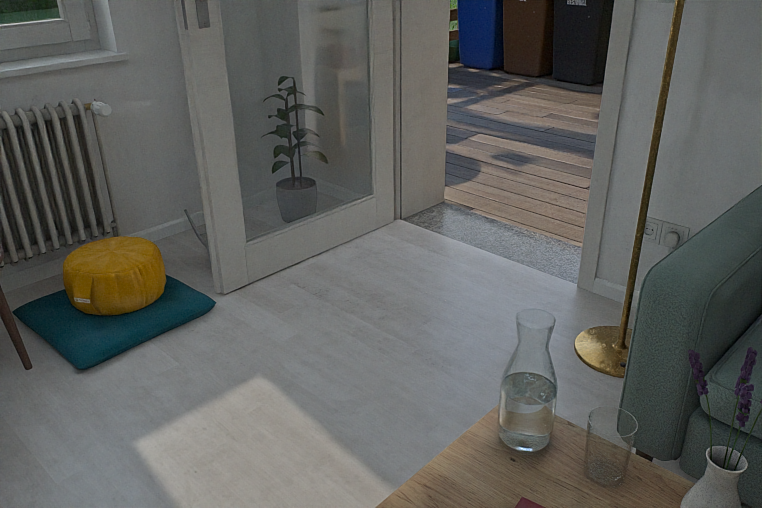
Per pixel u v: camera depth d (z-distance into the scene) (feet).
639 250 6.552
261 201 10.964
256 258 8.502
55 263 8.850
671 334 4.573
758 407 4.284
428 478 3.679
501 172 12.141
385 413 6.300
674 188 7.154
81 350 7.009
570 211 10.489
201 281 8.668
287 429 6.128
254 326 7.687
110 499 5.431
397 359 7.063
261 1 9.906
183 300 7.857
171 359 7.140
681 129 6.904
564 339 7.341
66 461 5.823
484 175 12.008
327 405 6.418
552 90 17.660
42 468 5.755
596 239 7.960
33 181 8.205
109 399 6.563
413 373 6.842
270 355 7.170
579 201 10.846
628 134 7.317
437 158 10.501
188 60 7.124
